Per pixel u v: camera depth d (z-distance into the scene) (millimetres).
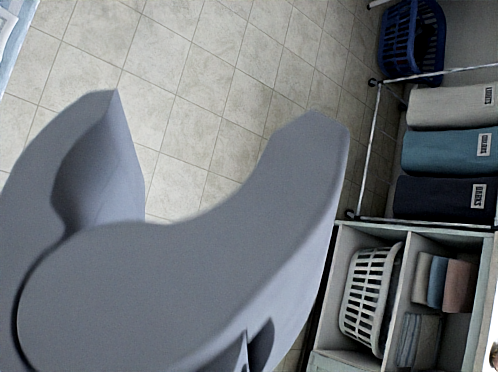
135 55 1489
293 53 2017
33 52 1256
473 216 1823
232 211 112
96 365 85
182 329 91
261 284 99
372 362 1909
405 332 1756
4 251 104
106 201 161
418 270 1810
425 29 2351
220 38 1734
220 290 97
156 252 104
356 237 2162
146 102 1522
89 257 103
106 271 100
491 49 2320
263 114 1894
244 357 111
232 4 1772
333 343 2059
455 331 2024
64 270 101
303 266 117
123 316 93
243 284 98
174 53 1594
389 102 2576
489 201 1763
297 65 2035
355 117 2342
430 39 2398
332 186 122
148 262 102
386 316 2331
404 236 2025
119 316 93
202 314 93
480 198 1797
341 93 2260
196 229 108
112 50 1431
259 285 98
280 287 108
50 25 1287
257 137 1873
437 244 1983
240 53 1805
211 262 102
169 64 1581
